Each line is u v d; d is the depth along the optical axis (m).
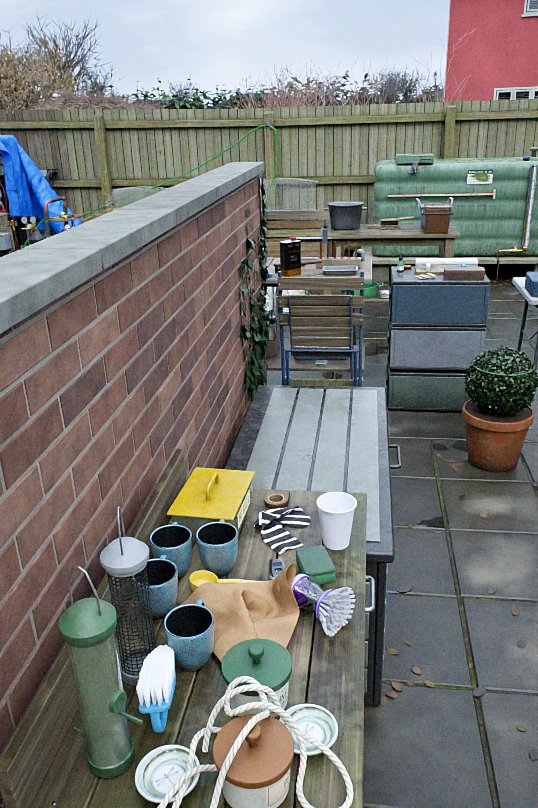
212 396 2.492
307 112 7.758
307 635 1.307
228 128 7.935
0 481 1.048
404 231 5.512
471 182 6.859
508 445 3.414
